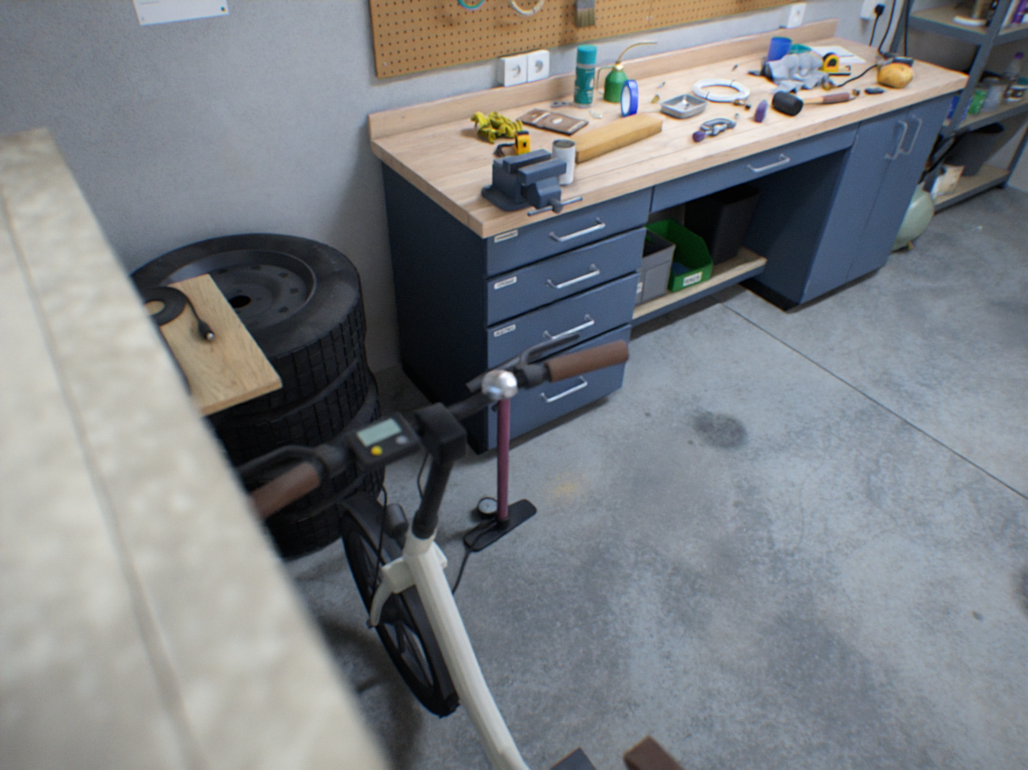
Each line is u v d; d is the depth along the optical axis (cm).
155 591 32.8
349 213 231.3
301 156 211.9
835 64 274.7
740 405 265.8
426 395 264.0
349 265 195.8
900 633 196.6
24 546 34.5
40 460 38.7
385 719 175.8
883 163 278.9
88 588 32.8
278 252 199.3
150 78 178.9
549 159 181.7
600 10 240.4
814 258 290.1
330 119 210.7
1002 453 250.0
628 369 280.3
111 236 194.0
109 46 170.4
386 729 174.0
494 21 220.7
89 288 51.2
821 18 309.7
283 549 205.5
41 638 30.9
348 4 196.0
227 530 35.5
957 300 322.6
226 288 191.9
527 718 176.8
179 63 180.7
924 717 179.2
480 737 133.5
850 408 266.0
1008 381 280.0
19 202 60.6
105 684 29.5
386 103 217.9
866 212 292.8
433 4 206.9
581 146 207.0
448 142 216.6
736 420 259.7
